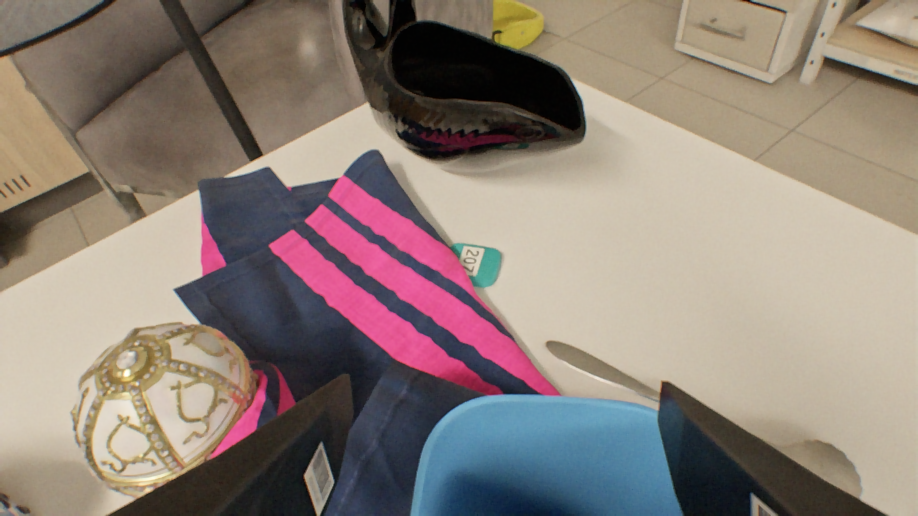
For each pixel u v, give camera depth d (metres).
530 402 0.134
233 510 0.080
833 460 0.206
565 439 0.143
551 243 0.302
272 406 0.185
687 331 0.256
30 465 0.250
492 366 0.244
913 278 0.260
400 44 0.338
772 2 1.471
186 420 0.167
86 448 0.165
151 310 0.305
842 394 0.227
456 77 0.374
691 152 0.339
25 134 1.421
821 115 1.500
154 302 0.308
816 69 1.565
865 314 0.251
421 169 0.360
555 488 0.162
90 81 1.031
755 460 0.086
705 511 0.097
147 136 1.026
